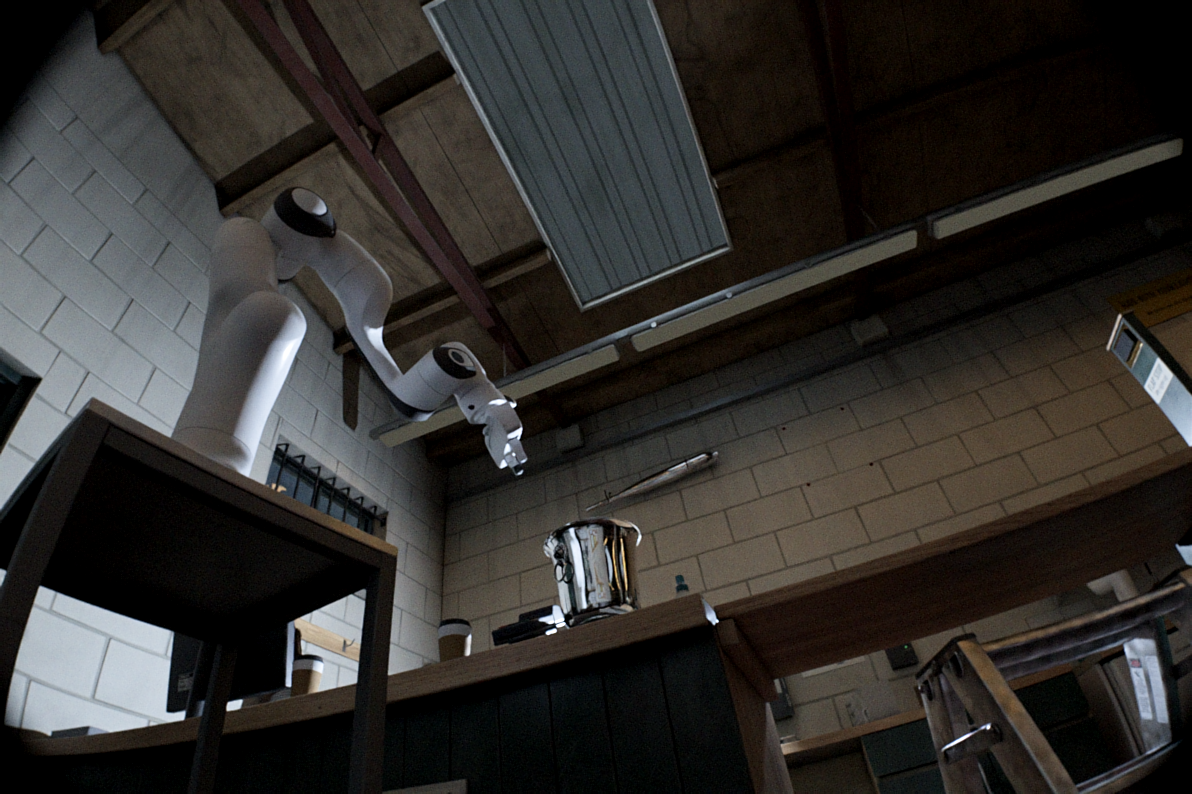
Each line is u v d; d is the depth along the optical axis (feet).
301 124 9.301
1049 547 2.970
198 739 2.368
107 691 5.484
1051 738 5.764
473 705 3.152
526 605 11.514
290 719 3.375
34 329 5.968
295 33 8.384
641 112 9.773
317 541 2.048
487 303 11.017
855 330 11.856
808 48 8.980
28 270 6.030
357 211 10.365
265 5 8.064
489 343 12.362
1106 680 5.942
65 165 6.844
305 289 11.292
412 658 10.726
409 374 3.849
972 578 3.130
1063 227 11.163
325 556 2.125
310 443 10.170
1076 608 7.775
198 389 2.477
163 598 2.406
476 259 11.123
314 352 11.154
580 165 10.310
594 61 9.267
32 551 1.237
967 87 9.006
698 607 2.850
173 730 3.677
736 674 3.137
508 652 3.102
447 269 9.810
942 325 11.290
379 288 3.717
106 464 1.697
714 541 10.758
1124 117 9.595
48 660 4.998
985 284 11.617
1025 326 10.711
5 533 1.783
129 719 5.591
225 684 2.545
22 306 5.862
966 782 2.576
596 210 10.864
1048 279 11.075
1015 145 10.052
